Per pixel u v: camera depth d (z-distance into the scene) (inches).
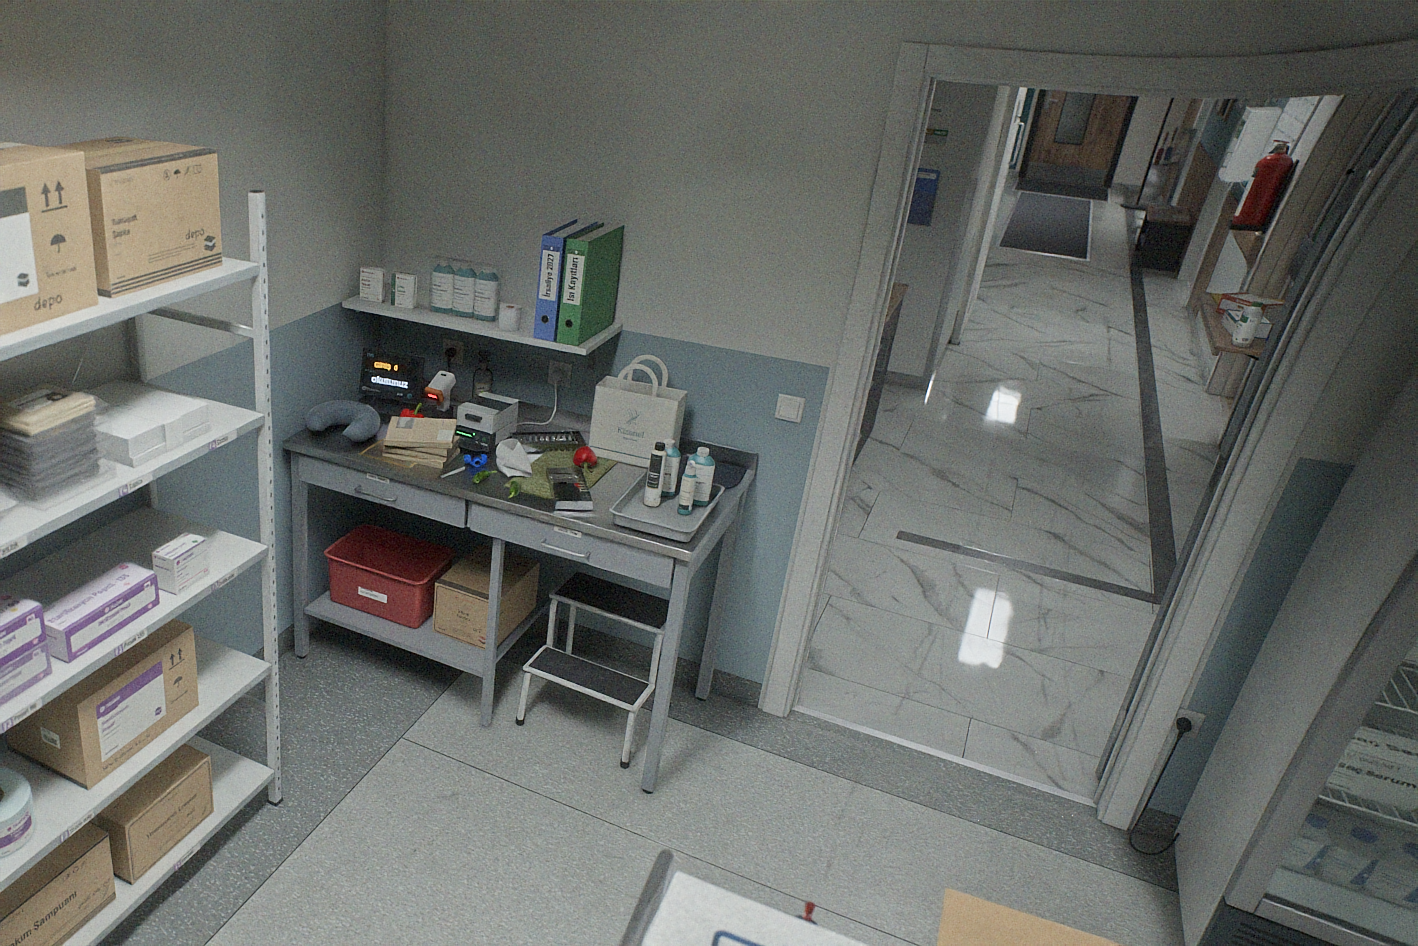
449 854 124.34
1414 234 98.63
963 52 109.68
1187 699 121.41
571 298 129.48
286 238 134.85
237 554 113.05
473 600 143.82
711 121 125.64
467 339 153.03
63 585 106.67
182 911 115.97
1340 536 102.01
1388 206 98.60
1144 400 266.89
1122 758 127.47
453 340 154.01
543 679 155.24
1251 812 103.01
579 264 127.39
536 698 151.16
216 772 127.55
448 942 113.19
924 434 242.44
